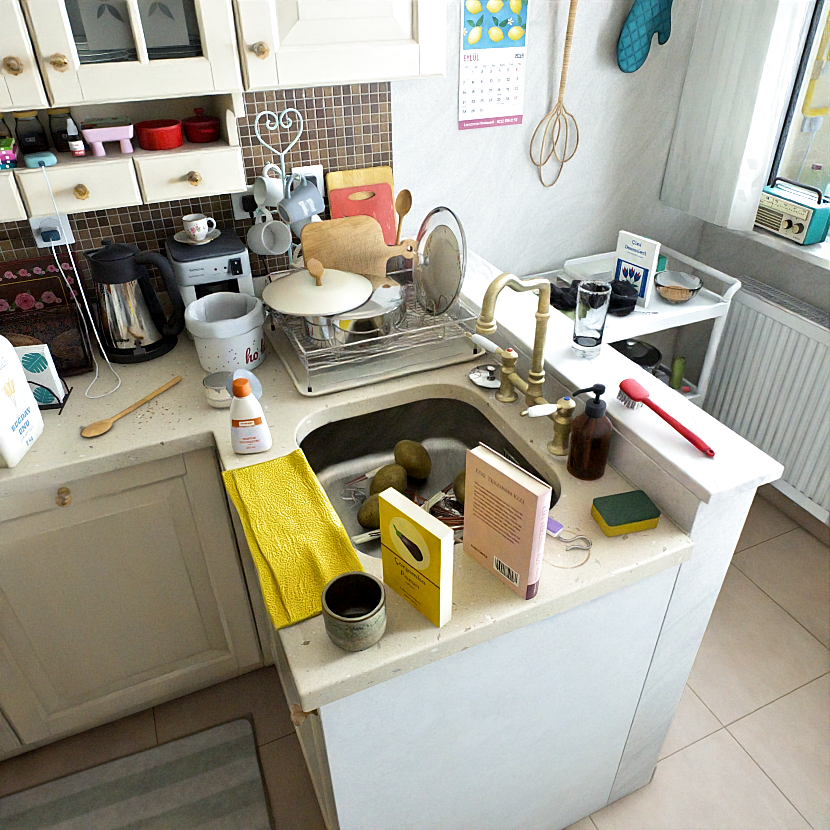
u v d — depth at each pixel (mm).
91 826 1557
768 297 2169
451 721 1077
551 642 1078
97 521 1378
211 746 1719
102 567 1441
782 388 2170
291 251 1747
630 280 2061
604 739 1374
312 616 955
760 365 2230
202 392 1465
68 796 1615
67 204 1402
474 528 1012
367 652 906
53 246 1613
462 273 1474
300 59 1320
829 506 2117
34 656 1492
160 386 1487
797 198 1991
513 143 1984
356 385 1468
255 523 1112
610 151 2138
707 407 2499
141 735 1748
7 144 1344
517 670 1079
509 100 1905
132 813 1582
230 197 1725
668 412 1157
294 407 1411
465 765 1177
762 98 1859
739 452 1104
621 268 2074
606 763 1447
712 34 1943
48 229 1542
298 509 1139
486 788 1262
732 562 2235
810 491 2165
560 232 2221
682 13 1990
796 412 2143
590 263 2214
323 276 1513
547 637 1064
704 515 1071
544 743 1264
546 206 2146
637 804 1593
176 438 1327
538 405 1187
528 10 1795
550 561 1041
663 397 1245
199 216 1636
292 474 1218
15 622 1425
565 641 1095
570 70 1938
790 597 2108
